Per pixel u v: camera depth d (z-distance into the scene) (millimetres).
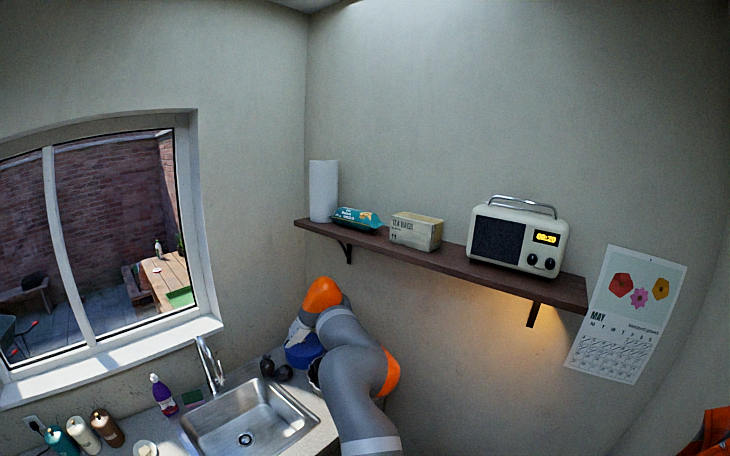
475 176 792
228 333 1127
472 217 693
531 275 647
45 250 2183
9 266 1573
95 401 614
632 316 529
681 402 271
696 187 342
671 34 254
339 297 986
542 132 635
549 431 734
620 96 458
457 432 1018
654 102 388
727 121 203
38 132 432
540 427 759
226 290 1088
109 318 2503
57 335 1837
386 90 915
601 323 600
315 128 1178
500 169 738
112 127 684
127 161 3112
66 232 2483
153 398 844
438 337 996
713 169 282
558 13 489
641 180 475
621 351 553
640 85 403
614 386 567
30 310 1902
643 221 489
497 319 831
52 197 543
